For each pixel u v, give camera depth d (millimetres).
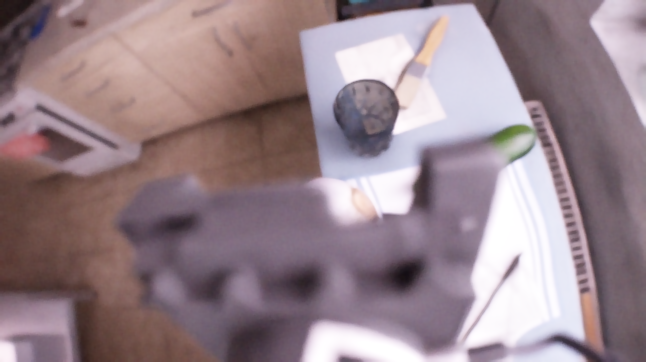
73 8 790
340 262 58
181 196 70
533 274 356
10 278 1592
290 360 56
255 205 65
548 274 350
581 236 460
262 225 60
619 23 347
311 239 54
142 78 1015
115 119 1222
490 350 70
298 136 1436
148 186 79
